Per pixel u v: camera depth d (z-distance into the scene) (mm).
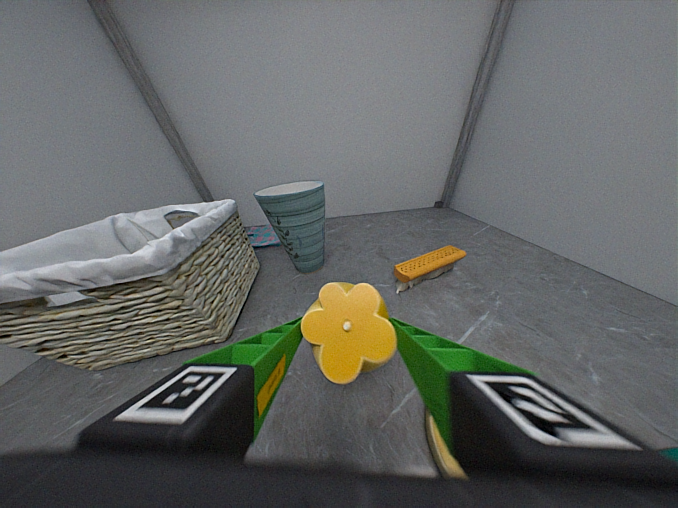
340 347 99
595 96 318
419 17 456
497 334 251
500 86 486
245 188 701
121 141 441
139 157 479
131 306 200
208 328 255
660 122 259
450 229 566
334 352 99
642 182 279
